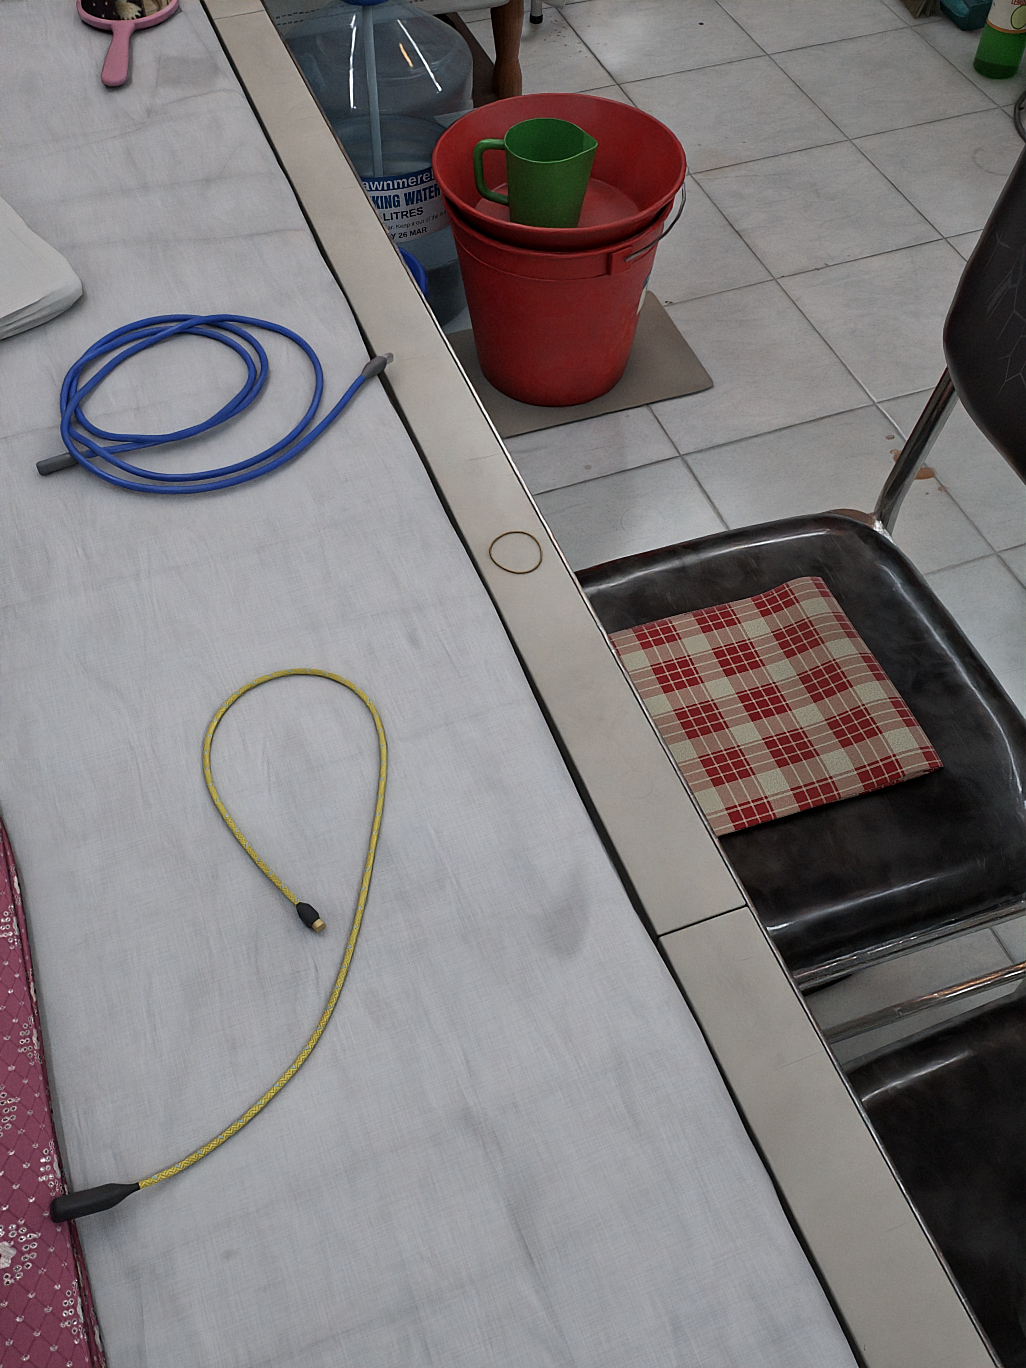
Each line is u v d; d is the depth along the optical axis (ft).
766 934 2.716
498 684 3.015
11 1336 2.139
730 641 3.370
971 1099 2.675
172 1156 2.380
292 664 3.056
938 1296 2.300
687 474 5.754
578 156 5.244
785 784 3.111
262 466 3.410
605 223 5.599
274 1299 2.235
